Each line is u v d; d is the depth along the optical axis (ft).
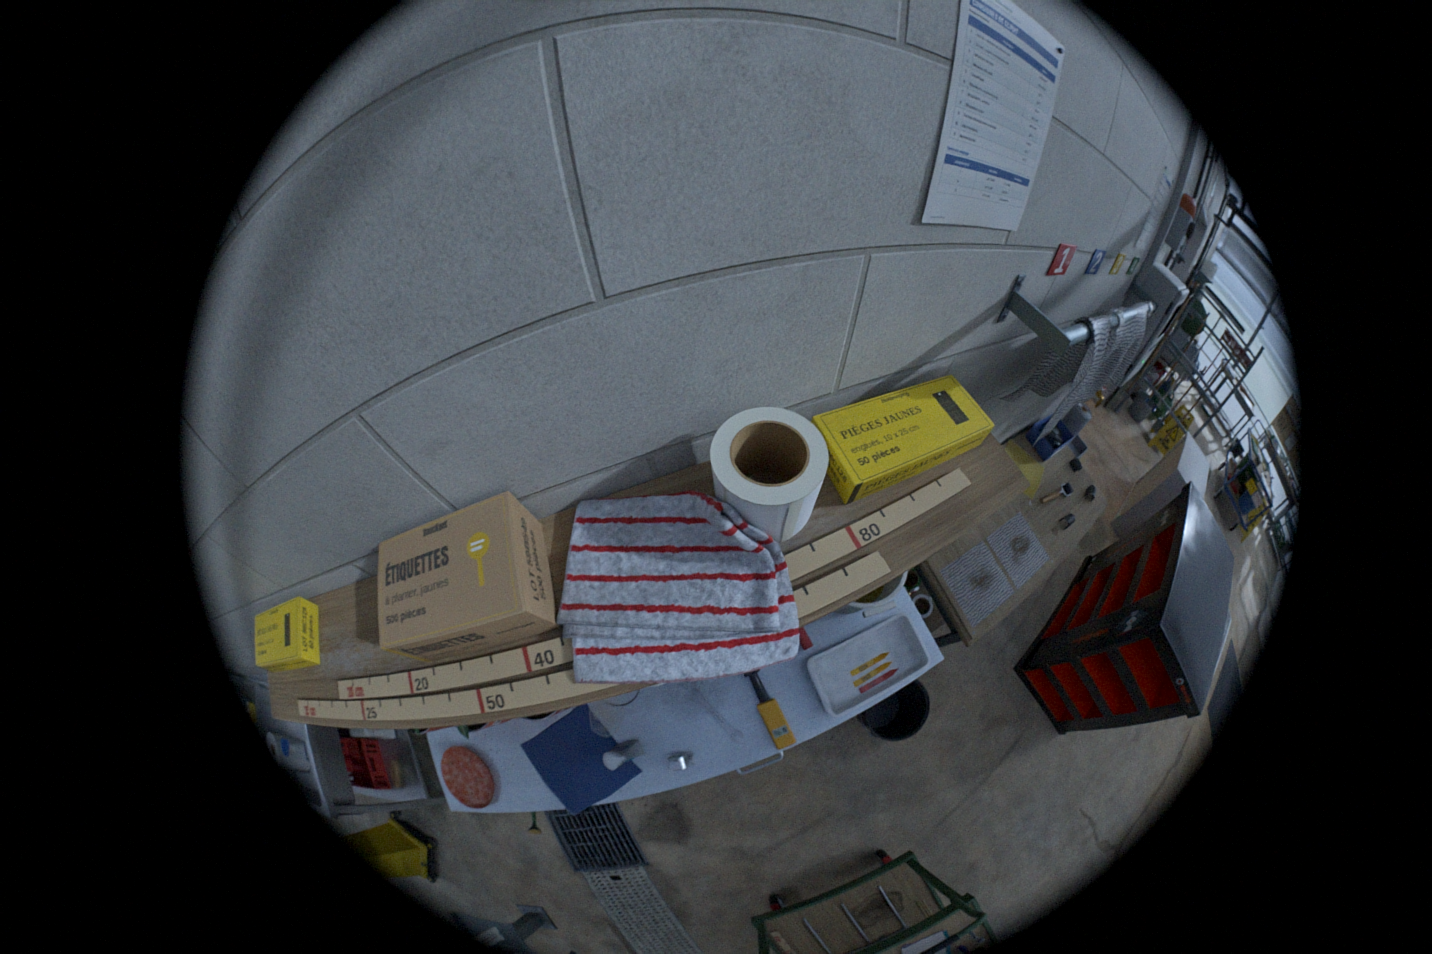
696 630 1.136
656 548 1.330
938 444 1.466
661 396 1.224
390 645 0.797
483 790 1.768
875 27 0.455
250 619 0.742
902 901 1.873
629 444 1.341
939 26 0.439
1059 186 1.021
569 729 2.291
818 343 1.328
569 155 0.556
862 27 0.455
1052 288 1.689
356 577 1.144
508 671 1.031
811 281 1.087
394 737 2.981
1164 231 1.601
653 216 0.750
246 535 0.549
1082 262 1.592
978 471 1.575
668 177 0.686
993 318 1.678
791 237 0.935
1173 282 1.818
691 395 1.279
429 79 0.266
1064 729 3.516
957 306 1.473
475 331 0.756
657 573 1.267
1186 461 4.050
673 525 1.385
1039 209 1.117
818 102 0.626
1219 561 2.069
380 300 0.549
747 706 2.498
